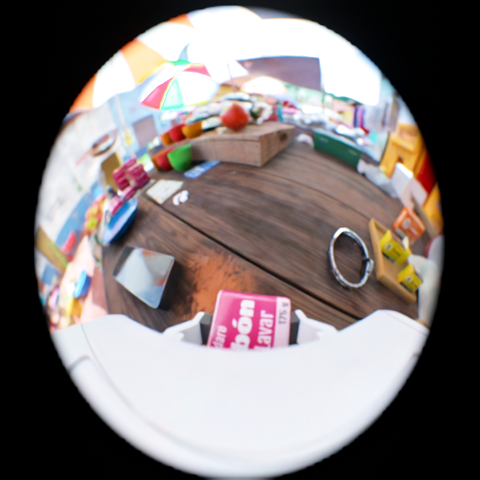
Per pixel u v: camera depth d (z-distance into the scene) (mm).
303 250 132
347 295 92
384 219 143
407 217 77
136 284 100
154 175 394
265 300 79
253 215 172
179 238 163
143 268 111
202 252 146
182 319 102
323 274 112
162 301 95
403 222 90
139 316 101
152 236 175
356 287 80
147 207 238
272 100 9089
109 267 147
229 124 239
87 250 1391
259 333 66
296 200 185
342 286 92
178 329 61
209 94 1564
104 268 147
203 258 141
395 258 79
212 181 249
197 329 72
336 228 144
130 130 2190
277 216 167
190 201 214
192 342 66
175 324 99
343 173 261
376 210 161
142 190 321
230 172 266
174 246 156
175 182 283
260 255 135
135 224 207
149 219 206
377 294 78
